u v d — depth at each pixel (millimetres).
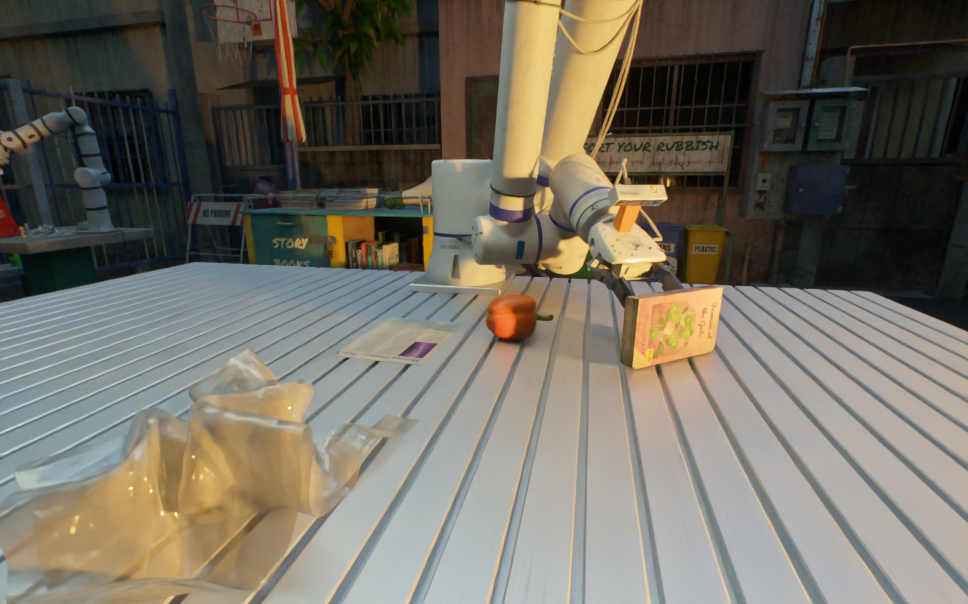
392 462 442
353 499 391
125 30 5755
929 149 4108
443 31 4823
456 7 4734
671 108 4431
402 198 2407
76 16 5881
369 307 974
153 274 1322
